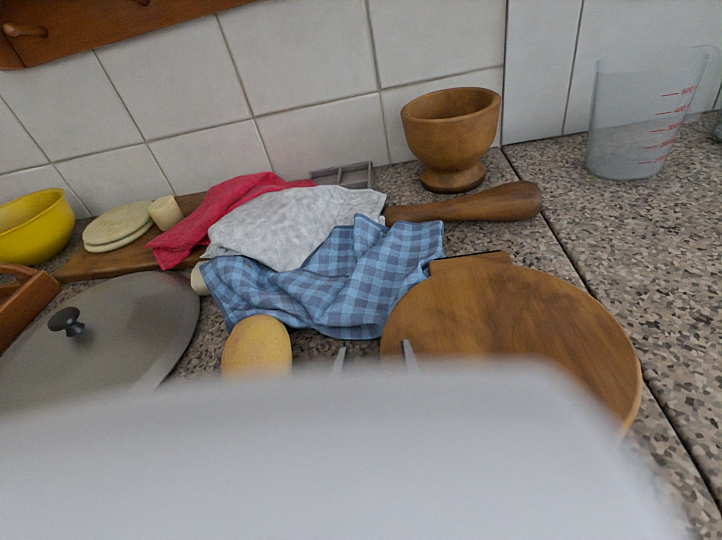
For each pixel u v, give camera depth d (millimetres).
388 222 433
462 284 303
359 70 513
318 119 563
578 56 474
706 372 245
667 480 206
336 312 321
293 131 578
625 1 433
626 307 297
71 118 591
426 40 482
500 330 260
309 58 508
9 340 447
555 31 458
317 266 391
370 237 412
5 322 445
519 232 398
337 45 494
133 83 548
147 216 562
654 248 338
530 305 271
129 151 622
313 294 344
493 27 467
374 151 589
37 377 339
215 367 346
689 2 427
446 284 307
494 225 417
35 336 390
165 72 534
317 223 428
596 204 405
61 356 353
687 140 462
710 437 216
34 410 319
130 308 391
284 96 544
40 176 668
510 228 406
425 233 400
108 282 465
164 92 553
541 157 508
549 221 402
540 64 483
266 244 403
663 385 245
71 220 616
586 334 243
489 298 285
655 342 269
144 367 340
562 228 387
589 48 467
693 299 289
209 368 347
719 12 429
